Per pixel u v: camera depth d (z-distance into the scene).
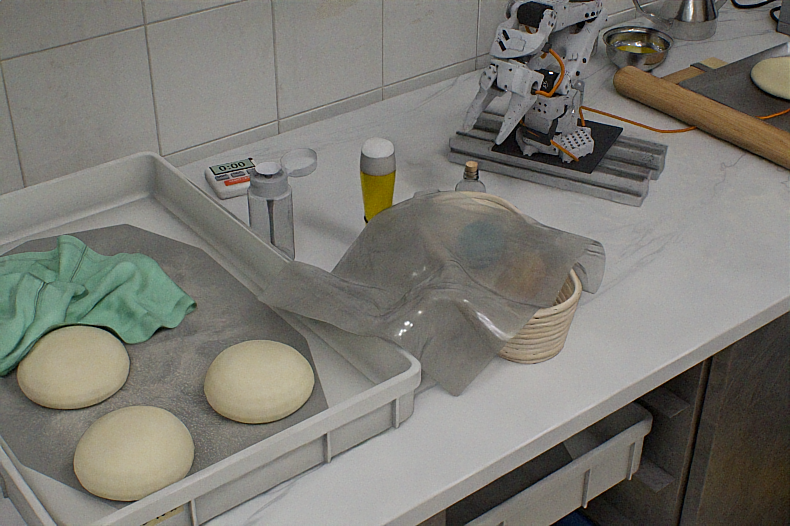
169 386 1.233
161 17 1.566
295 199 1.590
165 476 1.084
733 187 1.629
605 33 1.976
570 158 1.585
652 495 1.627
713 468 1.544
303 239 1.504
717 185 1.634
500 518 1.389
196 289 1.386
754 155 1.711
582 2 1.502
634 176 1.569
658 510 1.627
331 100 1.820
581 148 1.592
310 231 1.520
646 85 1.821
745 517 1.692
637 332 1.340
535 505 1.442
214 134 1.709
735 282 1.429
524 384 1.259
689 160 1.696
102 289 1.310
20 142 1.519
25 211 1.475
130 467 1.074
